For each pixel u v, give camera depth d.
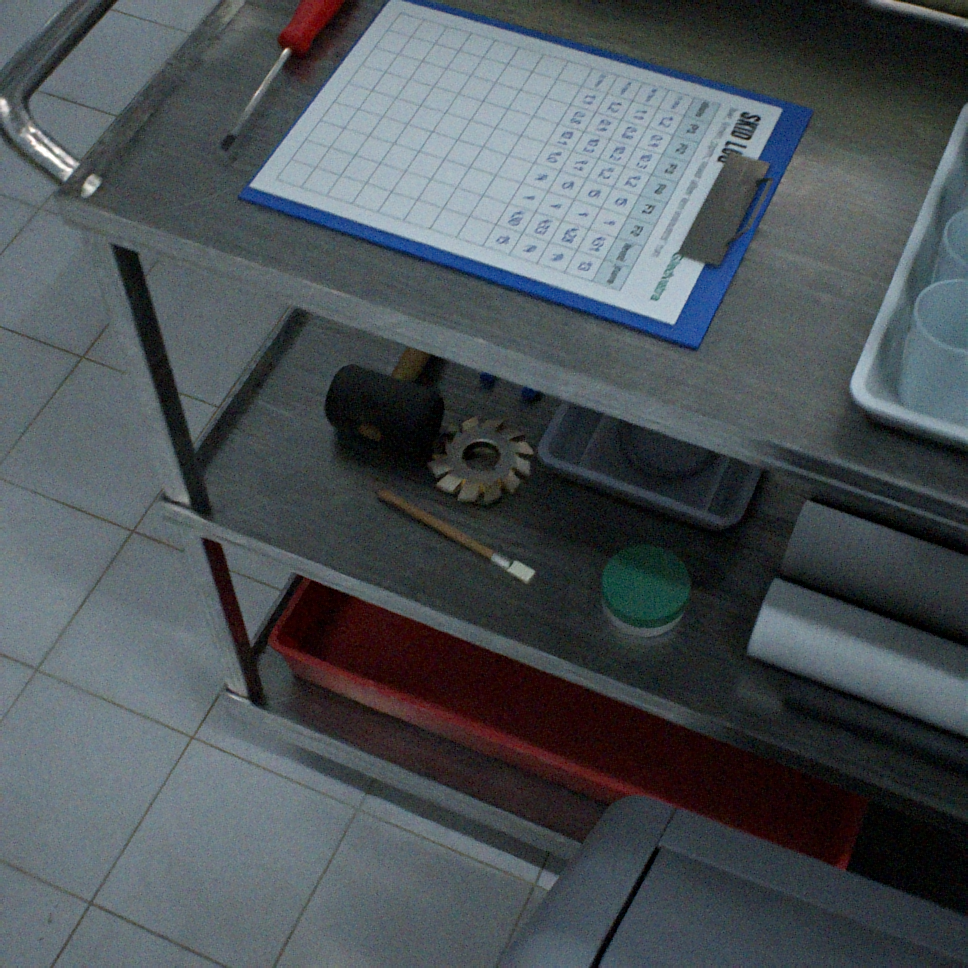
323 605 1.620
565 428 1.322
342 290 0.954
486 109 1.066
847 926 0.866
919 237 0.956
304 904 1.623
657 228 0.999
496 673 1.592
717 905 0.841
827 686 1.203
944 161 0.994
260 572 1.858
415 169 1.033
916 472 0.891
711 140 1.045
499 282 0.977
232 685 1.555
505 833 1.665
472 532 1.290
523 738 1.549
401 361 1.354
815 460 0.880
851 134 1.052
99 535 1.892
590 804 1.512
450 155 1.040
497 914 1.614
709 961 0.766
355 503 1.309
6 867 1.652
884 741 1.162
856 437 0.906
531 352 0.947
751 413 0.918
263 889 1.633
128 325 1.102
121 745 1.731
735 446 0.902
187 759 1.720
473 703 1.572
